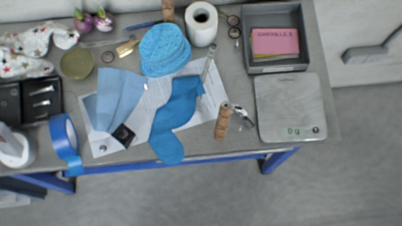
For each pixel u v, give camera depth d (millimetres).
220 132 980
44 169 1085
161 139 1105
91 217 1920
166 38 1074
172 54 1067
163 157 1092
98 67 1165
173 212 1930
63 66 1134
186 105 1131
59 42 1172
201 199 1948
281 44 1175
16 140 1012
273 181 1975
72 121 1097
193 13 1101
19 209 1927
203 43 1163
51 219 1916
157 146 1099
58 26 1170
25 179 1450
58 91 1140
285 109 1116
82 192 1952
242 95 1145
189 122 1121
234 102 1139
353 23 1436
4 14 1163
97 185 1962
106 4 1166
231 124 1122
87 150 1098
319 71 1168
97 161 1090
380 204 1949
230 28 1194
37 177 1493
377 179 1982
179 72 1162
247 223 1919
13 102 1129
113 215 1924
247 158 1810
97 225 1910
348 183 1975
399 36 1582
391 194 1962
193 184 1967
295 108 1117
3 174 1094
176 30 1077
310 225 1919
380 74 1986
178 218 1922
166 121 1118
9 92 1137
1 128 934
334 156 2011
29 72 1128
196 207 1937
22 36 1180
